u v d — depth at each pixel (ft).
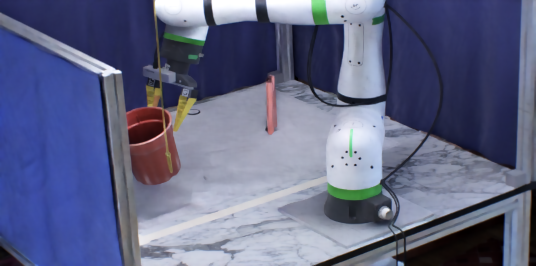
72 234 9.431
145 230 10.675
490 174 11.399
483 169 11.504
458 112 11.888
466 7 11.397
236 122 12.806
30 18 12.010
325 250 10.205
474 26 11.404
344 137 10.309
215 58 13.387
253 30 13.542
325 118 12.799
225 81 13.539
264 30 13.652
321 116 12.853
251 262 10.074
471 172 11.456
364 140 10.304
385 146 12.079
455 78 11.791
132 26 12.706
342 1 9.818
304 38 13.610
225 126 12.721
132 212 8.828
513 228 11.384
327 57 13.340
